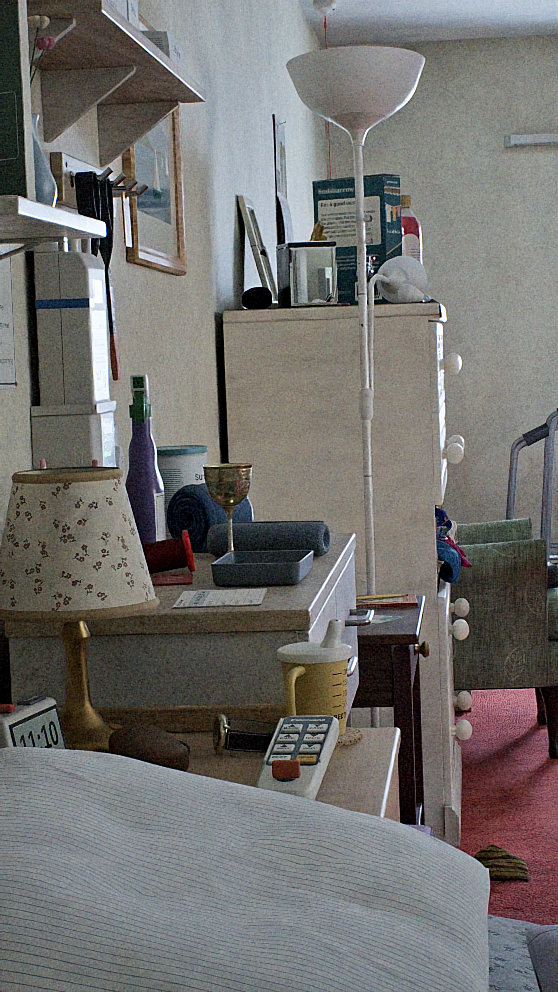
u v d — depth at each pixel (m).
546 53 8.056
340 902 1.249
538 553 5.255
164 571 2.728
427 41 8.097
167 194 3.784
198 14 4.363
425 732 4.495
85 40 2.469
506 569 5.263
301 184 6.919
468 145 8.115
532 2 7.248
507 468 8.204
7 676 2.425
